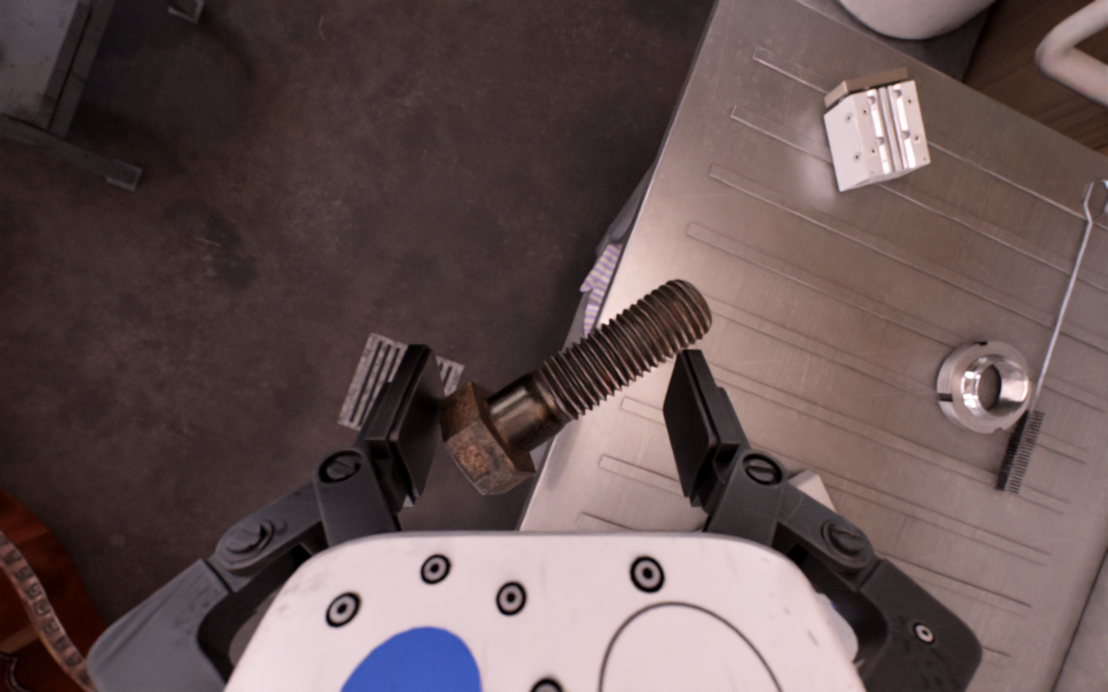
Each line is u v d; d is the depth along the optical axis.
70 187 1.128
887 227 0.400
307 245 1.193
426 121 1.209
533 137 1.240
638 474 0.384
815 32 0.384
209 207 1.163
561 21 1.233
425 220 1.221
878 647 0.077
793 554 0.099
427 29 1.198
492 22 1.214
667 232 0.379
